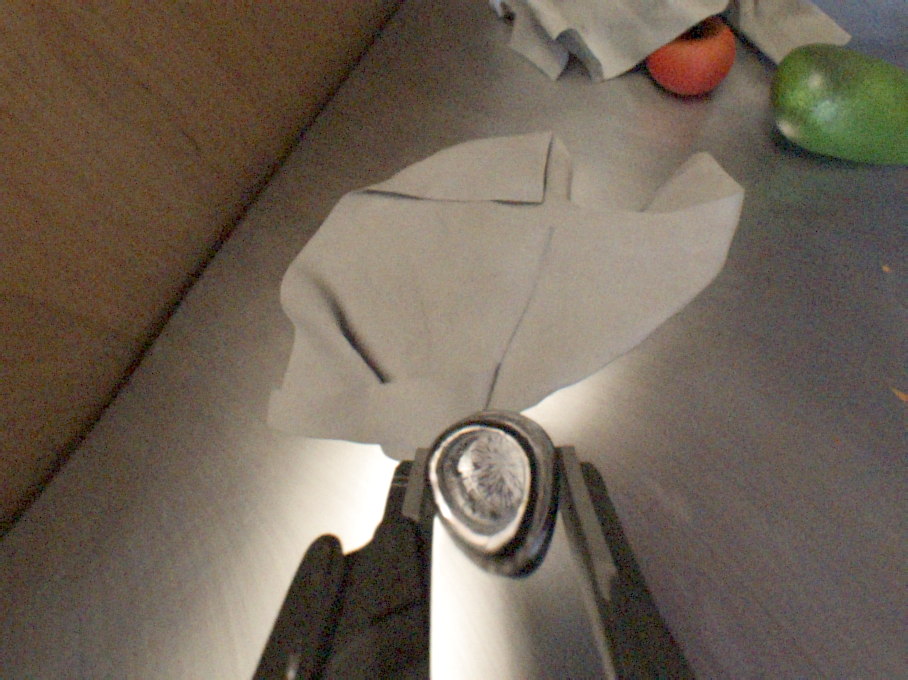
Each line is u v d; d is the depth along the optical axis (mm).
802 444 215
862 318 237
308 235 343
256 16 332
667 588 201
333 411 258
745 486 210
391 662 102
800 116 254
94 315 272
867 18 347
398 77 420
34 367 247
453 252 304
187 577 234
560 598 202
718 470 212
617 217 284
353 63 449
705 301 256
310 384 277
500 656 200
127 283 293
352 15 427
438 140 369
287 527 230
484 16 445
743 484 210
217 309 321
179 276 332
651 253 269
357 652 108
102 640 236
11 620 252
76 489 267
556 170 326
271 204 366
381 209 341
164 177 302
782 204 276
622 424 226
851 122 242
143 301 307
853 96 238
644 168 319
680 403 226
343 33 423
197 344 307
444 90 399
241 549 231
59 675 238
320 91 417
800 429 217
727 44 304
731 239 264
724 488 210
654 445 218
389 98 407
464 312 278
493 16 442
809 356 230
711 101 338
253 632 220
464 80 401
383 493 229
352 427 243
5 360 235
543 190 304
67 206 245
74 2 225
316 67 403
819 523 207
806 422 218
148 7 263
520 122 363
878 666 197
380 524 120
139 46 264
